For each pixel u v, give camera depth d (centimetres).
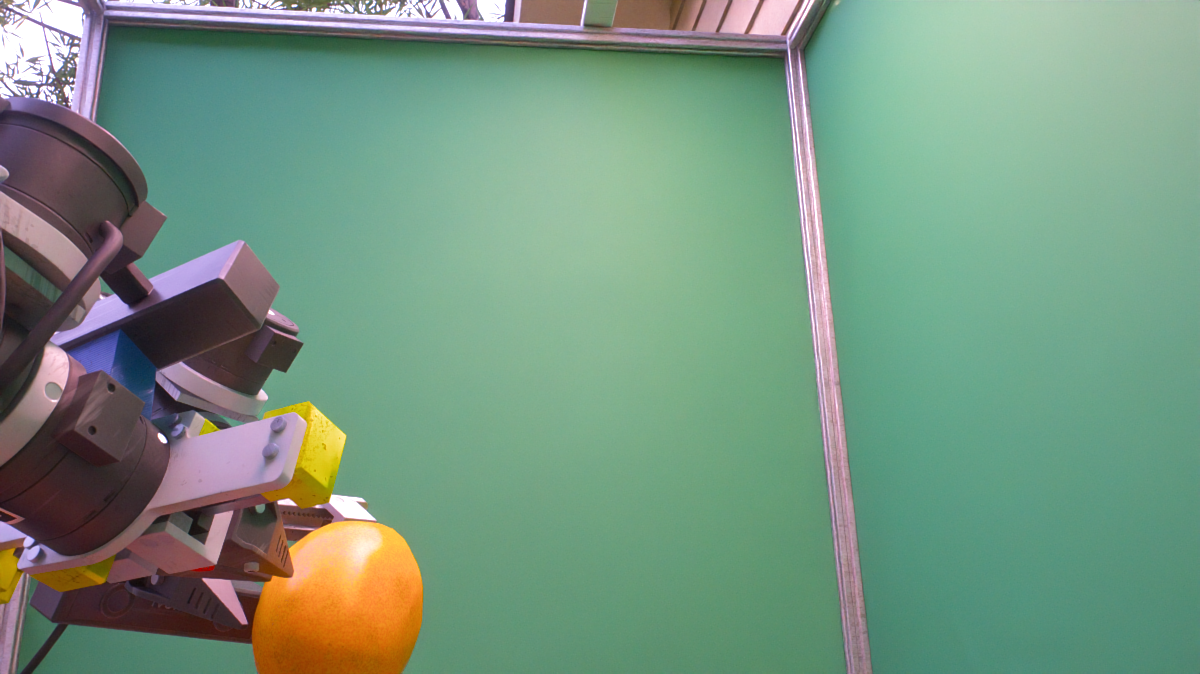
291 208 110.6
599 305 111.5
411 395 105.7
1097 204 65.5
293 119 114.0
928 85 89.7
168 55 114.5
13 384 31.5
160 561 37.5
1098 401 65.1
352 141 114.0
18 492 32.6
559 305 111.0
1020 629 74.1
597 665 99.6
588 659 99.6
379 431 104.1
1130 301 62.1
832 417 108.8
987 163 79.3
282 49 116.6
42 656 65.4
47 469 32.7
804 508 107.2
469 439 105.0
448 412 105.6
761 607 103.4
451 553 101.2
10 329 32.1
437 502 102.6
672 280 113.6
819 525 106.8
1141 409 61.0
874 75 101.7
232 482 34.3
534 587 101.1
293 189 111.3
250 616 57.7
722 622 102.4
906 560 93.2
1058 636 69.4
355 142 114.0
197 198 109.6
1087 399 66.3
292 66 116.0
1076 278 67.6
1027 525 73.2
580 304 111.3
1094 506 65.5
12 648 92.0
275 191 111.0
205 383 55.7
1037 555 71.9
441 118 116.4
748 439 108.8
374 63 117.5
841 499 106.1
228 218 109.3
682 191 117.3
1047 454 70.8
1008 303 76.0
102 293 59.2
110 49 113.8
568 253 113.0
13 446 31.6
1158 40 59.9
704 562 104.1
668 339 111.3
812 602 104.2
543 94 119.0
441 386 106.4
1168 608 58.6
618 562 103.0
